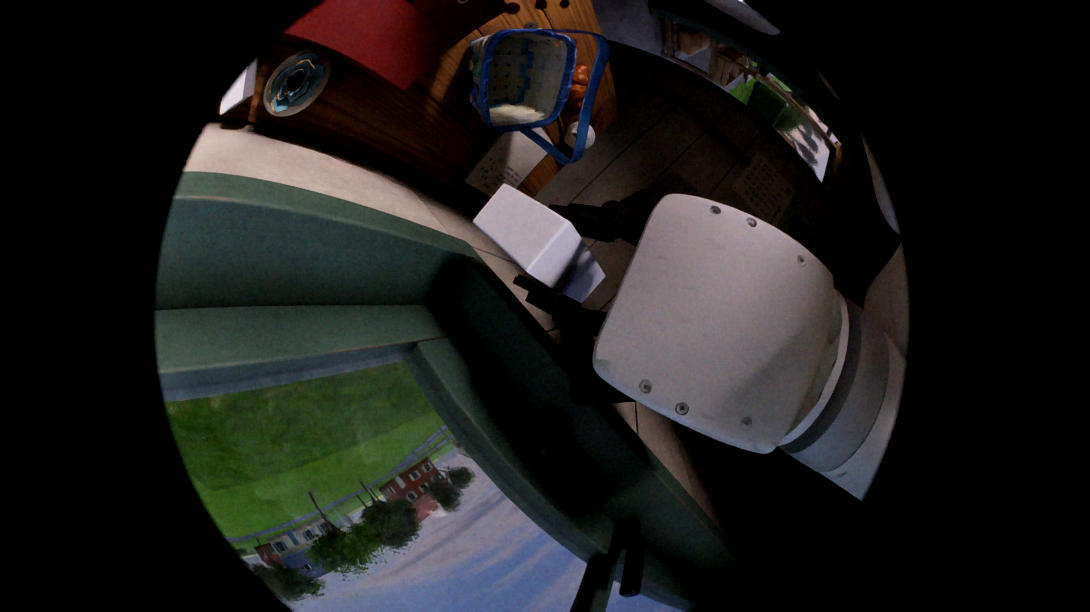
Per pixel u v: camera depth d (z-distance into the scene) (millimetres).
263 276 84
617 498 194
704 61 1157
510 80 286
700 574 132
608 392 110
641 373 88
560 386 215
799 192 405
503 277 342
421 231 205
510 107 319
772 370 51
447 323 263
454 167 405
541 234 125
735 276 66
